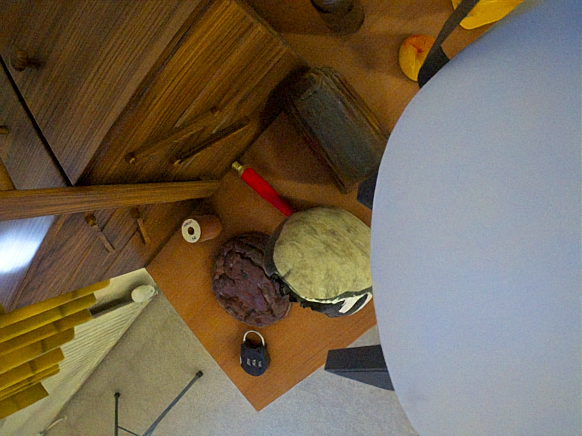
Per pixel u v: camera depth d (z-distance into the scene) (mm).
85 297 549
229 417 1389
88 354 1210
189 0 181
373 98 341
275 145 381
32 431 1476
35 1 226
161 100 224
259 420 1340
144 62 195
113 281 1048
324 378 1224
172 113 244
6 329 415
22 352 491
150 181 297
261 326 401
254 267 389
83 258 315
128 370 1562
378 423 1174
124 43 199
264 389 421
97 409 1694
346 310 257
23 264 258
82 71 213
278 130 378
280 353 407
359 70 343
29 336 462
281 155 380
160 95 220
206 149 305
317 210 305
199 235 377
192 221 378
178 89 228
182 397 1464
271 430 1327
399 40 326
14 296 271
